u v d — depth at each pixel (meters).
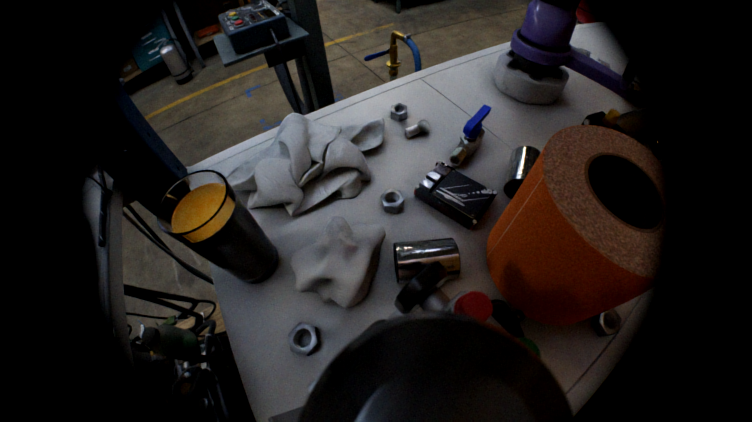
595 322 0.259
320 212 0.371
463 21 2.913
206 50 2.894
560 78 0.457
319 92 0.931
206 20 2.972
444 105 0.494
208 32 2.600
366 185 0.395
